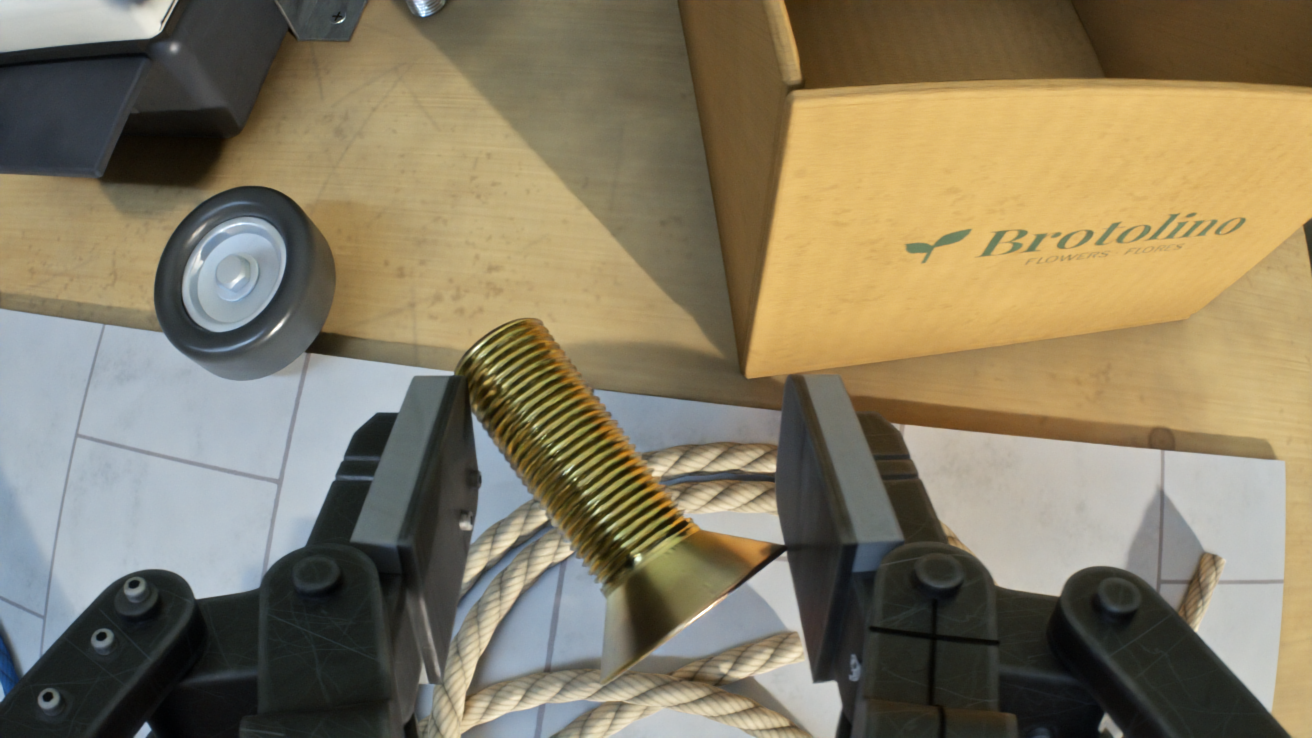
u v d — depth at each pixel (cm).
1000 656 7.5
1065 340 27.0
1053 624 7.5
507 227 29.6
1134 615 7.1
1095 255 20.2
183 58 25.8
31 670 6.2
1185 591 23.7
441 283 29.1
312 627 7.2
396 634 8.2
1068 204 17.2
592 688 22.9
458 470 11.1
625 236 29.2
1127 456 25.3
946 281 21.0
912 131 14.1
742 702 22.6
